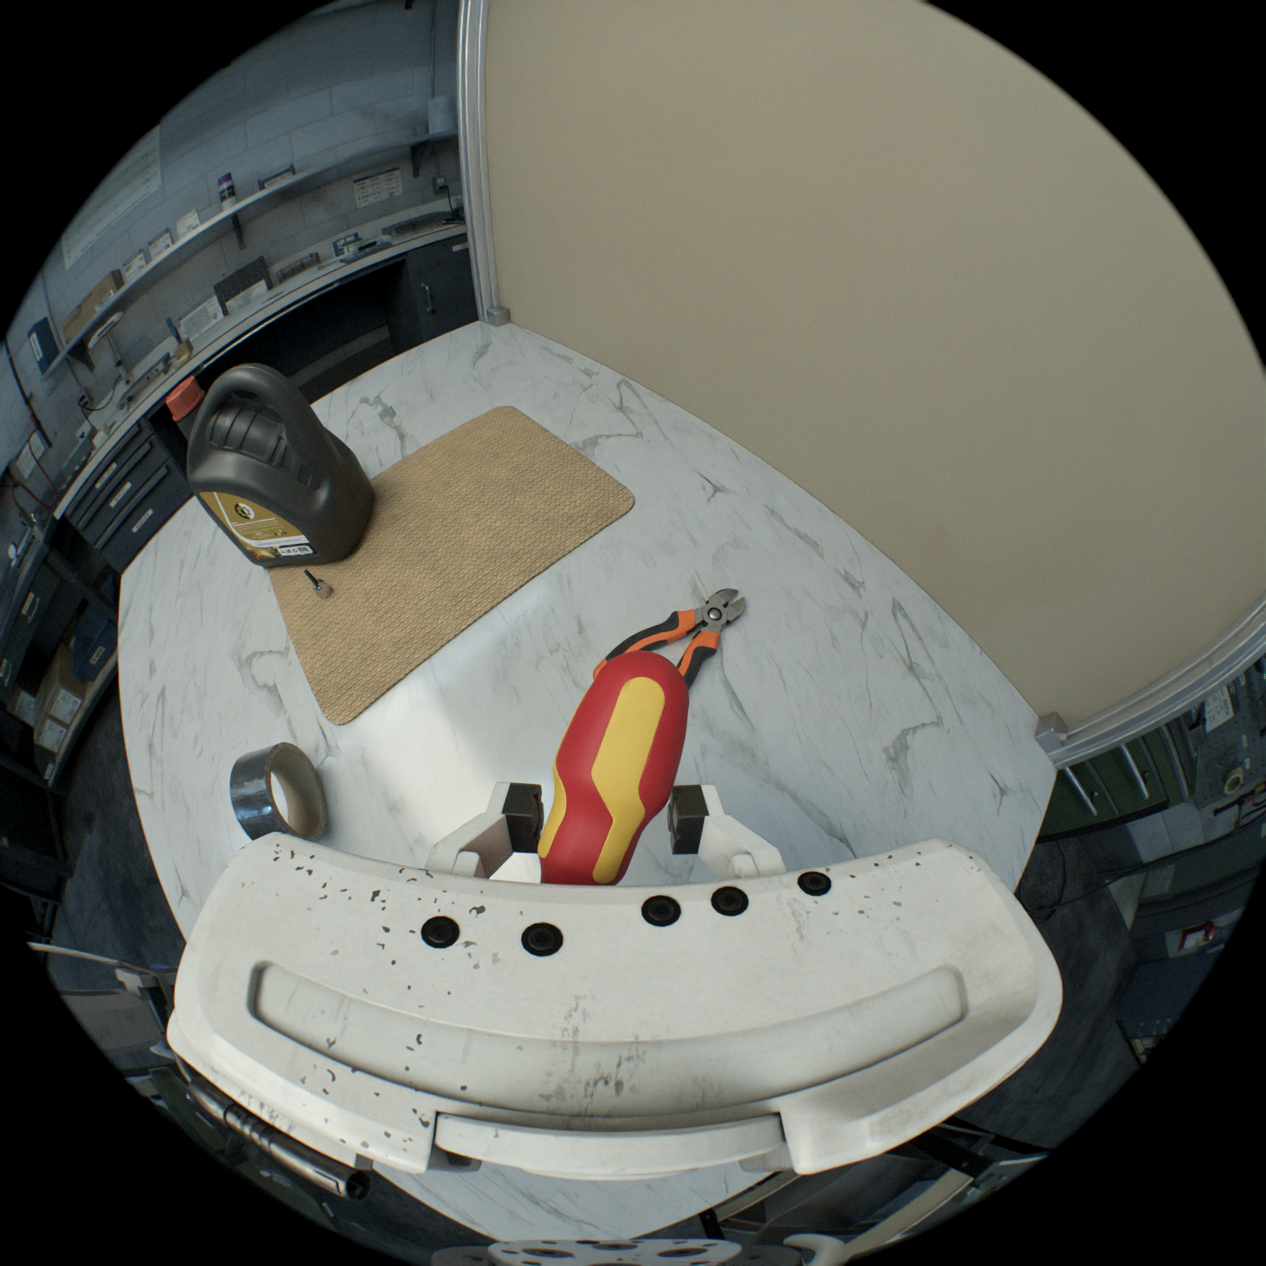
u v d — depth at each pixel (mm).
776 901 74
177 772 289
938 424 332
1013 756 364
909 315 278
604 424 577
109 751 822
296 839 77
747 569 466
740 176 273
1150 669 205
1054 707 360
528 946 64
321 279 871
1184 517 119
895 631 440
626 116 262
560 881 105
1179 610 152
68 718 618
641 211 386
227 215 472
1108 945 554
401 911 66
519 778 348
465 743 359
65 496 403
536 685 390
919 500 407
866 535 501
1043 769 353
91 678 762
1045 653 348
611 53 166
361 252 964
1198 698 120
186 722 322
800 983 54
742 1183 116
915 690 405
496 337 720
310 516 361
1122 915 615
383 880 72
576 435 561
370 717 361
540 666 399
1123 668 245
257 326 822
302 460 334
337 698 362
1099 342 130
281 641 389
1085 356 152
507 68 219
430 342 719
